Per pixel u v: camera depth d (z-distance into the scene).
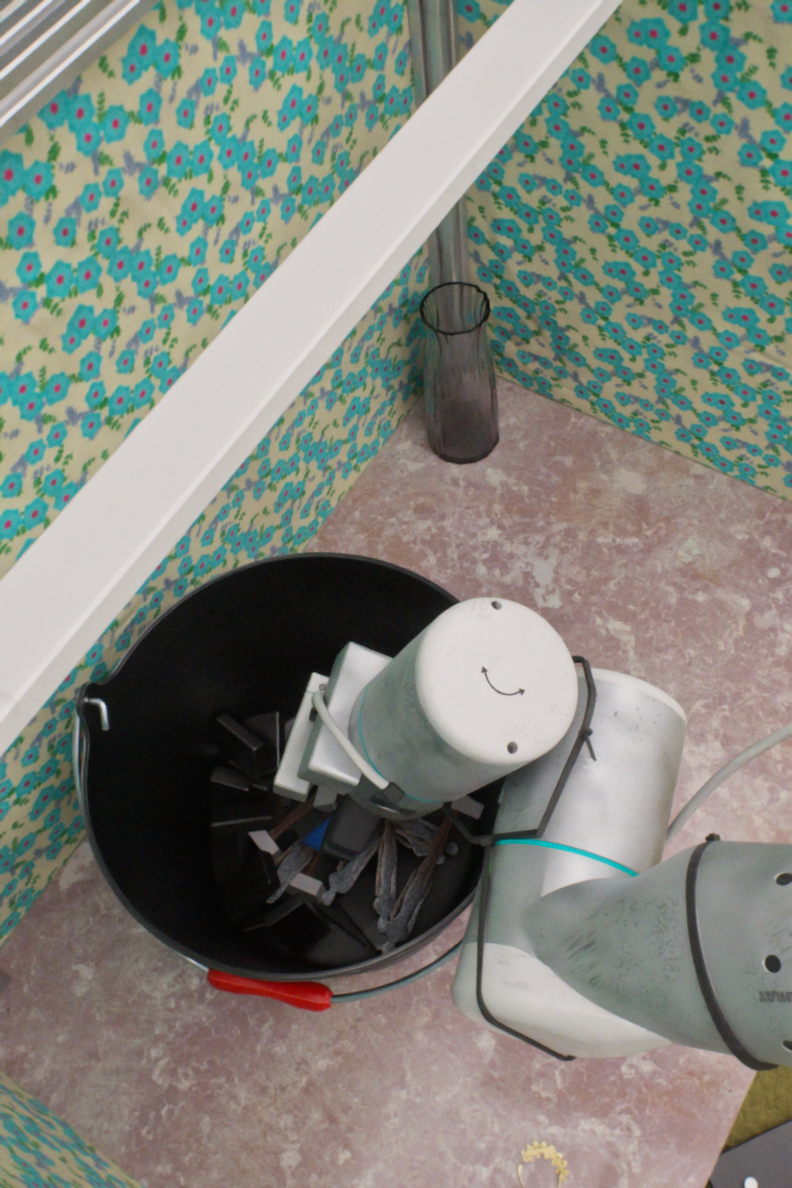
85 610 0.357
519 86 0.464
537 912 0.582
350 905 0.928
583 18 0.483
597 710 0.640
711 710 1.020
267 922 0.897
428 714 0.592
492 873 0.619
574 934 0.560
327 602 0.920
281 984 0.804
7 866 0.918
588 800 0.613
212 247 0.778
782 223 0.853
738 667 1.038
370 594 0.902
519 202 0.996
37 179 0.613
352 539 1.147
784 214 0.846
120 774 0.857
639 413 1.142
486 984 0.578
